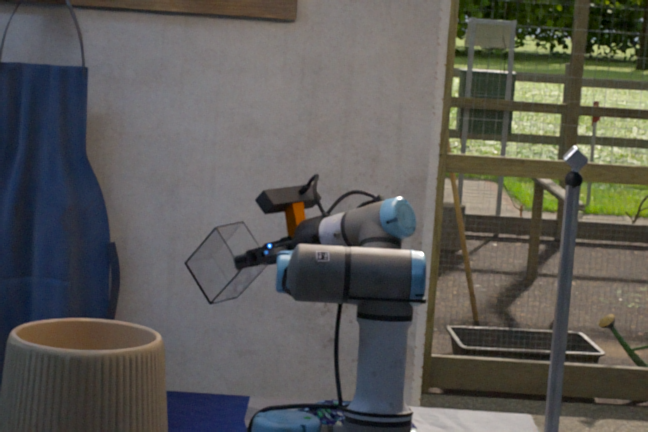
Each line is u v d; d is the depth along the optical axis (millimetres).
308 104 2865
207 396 2792
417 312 2920
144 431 2100
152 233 2898
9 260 2840
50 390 2049
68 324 2244
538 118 25684
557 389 2288
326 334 2930
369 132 2874
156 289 2914
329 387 2946
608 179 6197
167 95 2860
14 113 2814
